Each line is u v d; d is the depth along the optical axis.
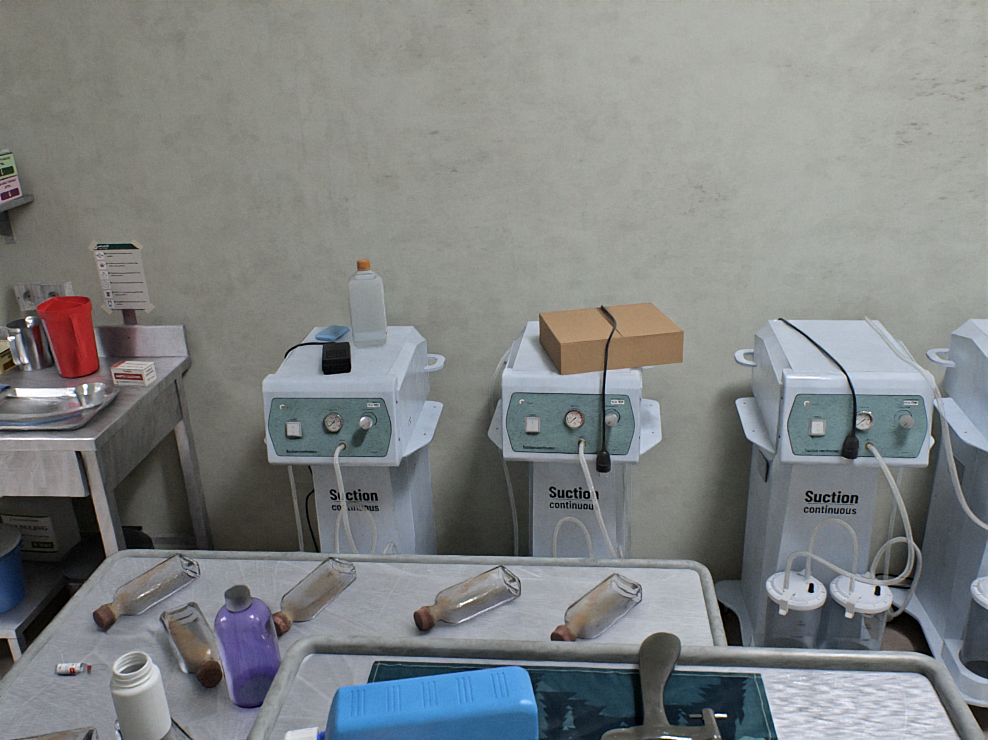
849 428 2.008
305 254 2.594
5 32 2.437
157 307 2.705
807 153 2.350
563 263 2.528
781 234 2.437
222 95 2.444
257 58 2.397
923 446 1.995
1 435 2.243
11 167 2.509
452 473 2.823
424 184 2.482
